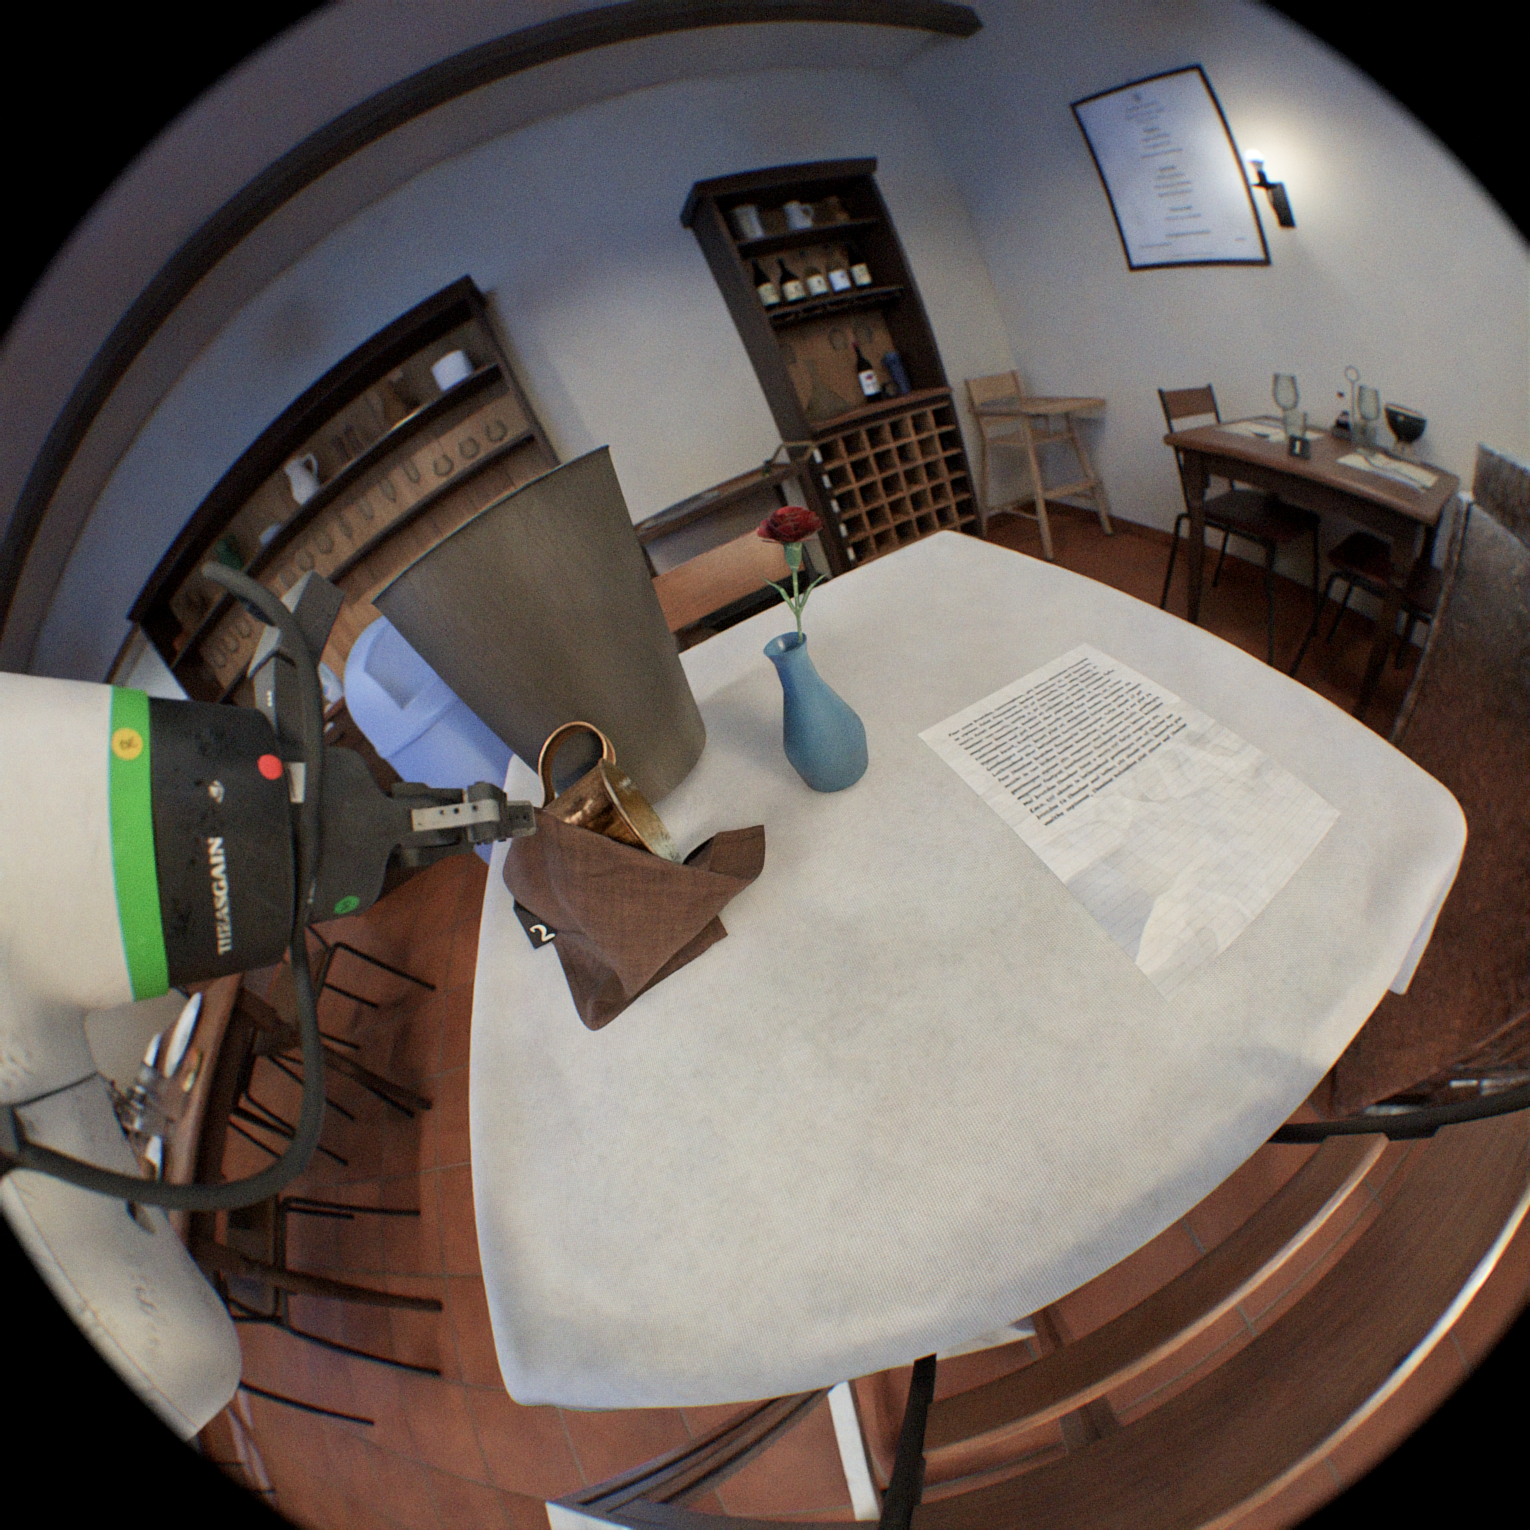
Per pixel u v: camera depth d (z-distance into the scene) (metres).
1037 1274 0.139
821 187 1.152
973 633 0.530
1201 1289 0.123
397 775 1.757
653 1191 0.231
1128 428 1.695
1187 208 0.637
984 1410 0.117
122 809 0.051
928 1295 0.148
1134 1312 0.143
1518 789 0.166
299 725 0.142
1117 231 0.961
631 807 0.423
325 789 0.136
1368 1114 0.356
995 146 0.968
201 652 1.351
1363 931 0.168
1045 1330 0.318
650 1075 0.293
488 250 1.071
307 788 0.114
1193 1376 0.224
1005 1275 0.144
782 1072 0.271
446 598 0.298
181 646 1.171
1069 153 0.773
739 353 1.725
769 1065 0.277
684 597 0.811
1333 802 0.233
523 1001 0.371
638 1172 0.243
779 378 1.625
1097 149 0.669
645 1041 0.313
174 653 1.167
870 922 0.328
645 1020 0.326
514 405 1.529
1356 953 0.163
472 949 1.563
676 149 1.004
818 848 0.390
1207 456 0.918
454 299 1.022
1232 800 0.277
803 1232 0.196
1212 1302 0.106
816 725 0.385
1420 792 0.187
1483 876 0.220
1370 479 0.513
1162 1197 0.142
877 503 2.013
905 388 1.910
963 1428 0.106
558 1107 0.289
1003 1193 0.181
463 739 1.264
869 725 0.476
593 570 0.337
